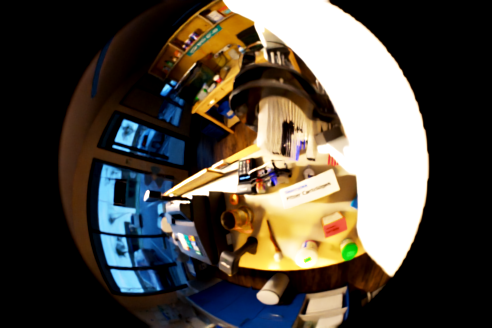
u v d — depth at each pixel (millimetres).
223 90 1158
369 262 339
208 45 857
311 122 77
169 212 491
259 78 56
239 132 1915
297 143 126
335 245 253
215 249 440
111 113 1074
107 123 1012
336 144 54
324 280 631
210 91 1127
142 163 1652
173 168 2242
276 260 343
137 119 1693
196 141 2802
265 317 396
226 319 396
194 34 587
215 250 437
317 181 218
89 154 631
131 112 1546
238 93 55
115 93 1077
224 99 1832
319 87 71
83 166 485
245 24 616
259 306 615
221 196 598
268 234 425
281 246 377
